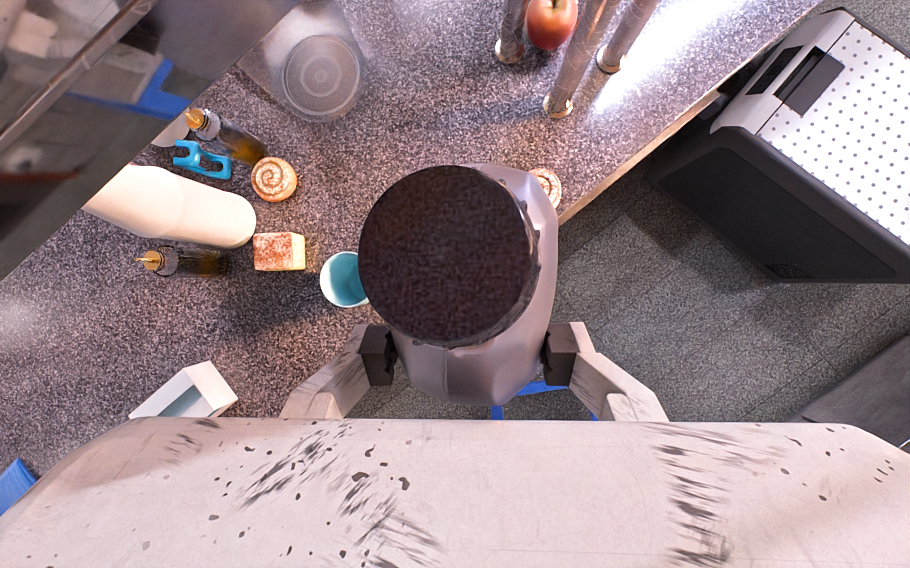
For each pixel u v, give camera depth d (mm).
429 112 519
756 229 1133
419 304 71
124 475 79
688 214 1333
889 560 59
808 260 1086
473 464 76
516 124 507
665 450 76
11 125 68
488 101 511
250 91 545
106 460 82
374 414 1448
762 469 72
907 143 840
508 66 508
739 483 70
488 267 68
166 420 92
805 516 64
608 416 96
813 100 860
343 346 531
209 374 532
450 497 71
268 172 515
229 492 75
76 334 573
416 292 71
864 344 1276
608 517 66
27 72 64
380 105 526
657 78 489
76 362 573
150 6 67
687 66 485
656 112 489
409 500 71
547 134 503
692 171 1113
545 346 129
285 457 80
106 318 568
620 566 60
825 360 1288
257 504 72
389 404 1442
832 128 855
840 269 1025
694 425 81
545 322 111
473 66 513
